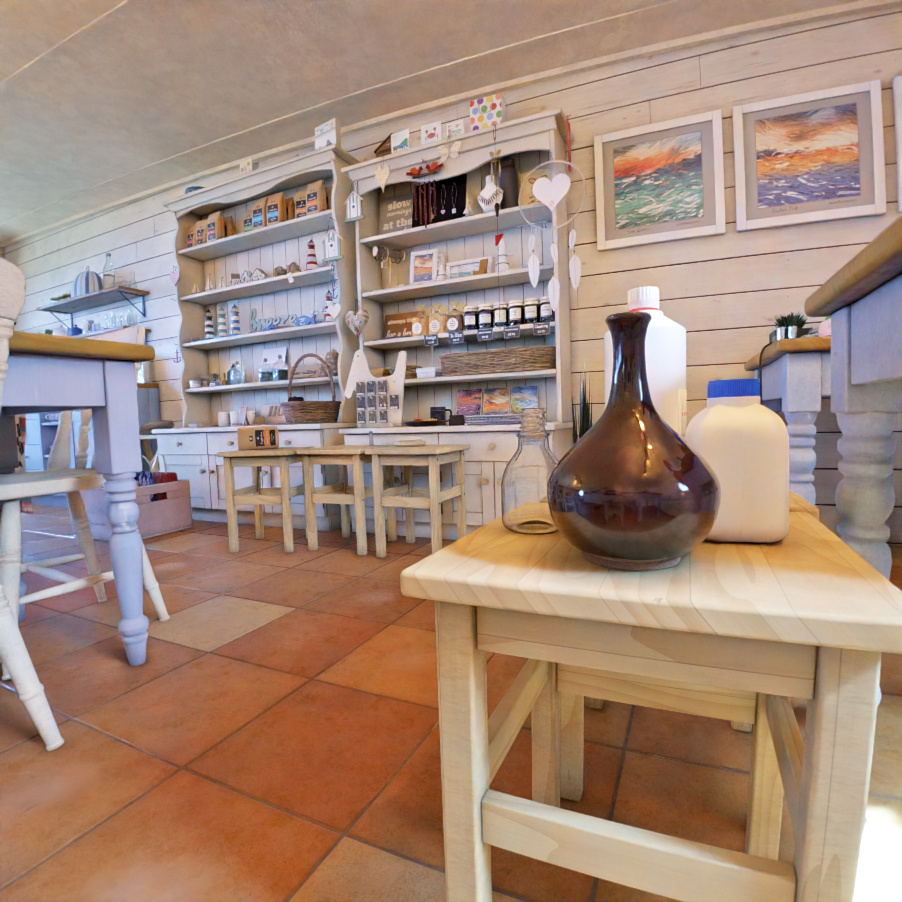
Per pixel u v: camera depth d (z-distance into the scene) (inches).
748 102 80.93
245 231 121.71
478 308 96.85
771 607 11.30
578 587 13.28
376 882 23.65
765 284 82.46
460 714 15.61
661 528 13.25
